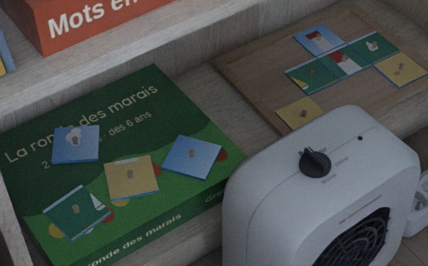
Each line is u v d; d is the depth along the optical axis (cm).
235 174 77.8
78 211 87.2
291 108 105.0
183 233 91.5
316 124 80.8
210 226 92.2
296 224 72.5
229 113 105.7
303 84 108.3
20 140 96.2
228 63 112.3
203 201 91.4
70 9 63.9
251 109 106.2
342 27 118.2
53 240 85.2
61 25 64.3
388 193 78.9
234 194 77.4
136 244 88.3
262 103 105.8
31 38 66.0
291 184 75.0
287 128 102.3
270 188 75.2
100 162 93.3
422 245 98.9
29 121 98.5
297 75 109.7
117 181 90.5
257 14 113.7
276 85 109.0
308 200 73.6
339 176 75.6
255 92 108.1
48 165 93.1
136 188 89.7
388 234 87.0
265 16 115.1
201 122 97.8
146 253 89.6
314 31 116.8
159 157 93.7
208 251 98.5
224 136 96.0
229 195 78.0
